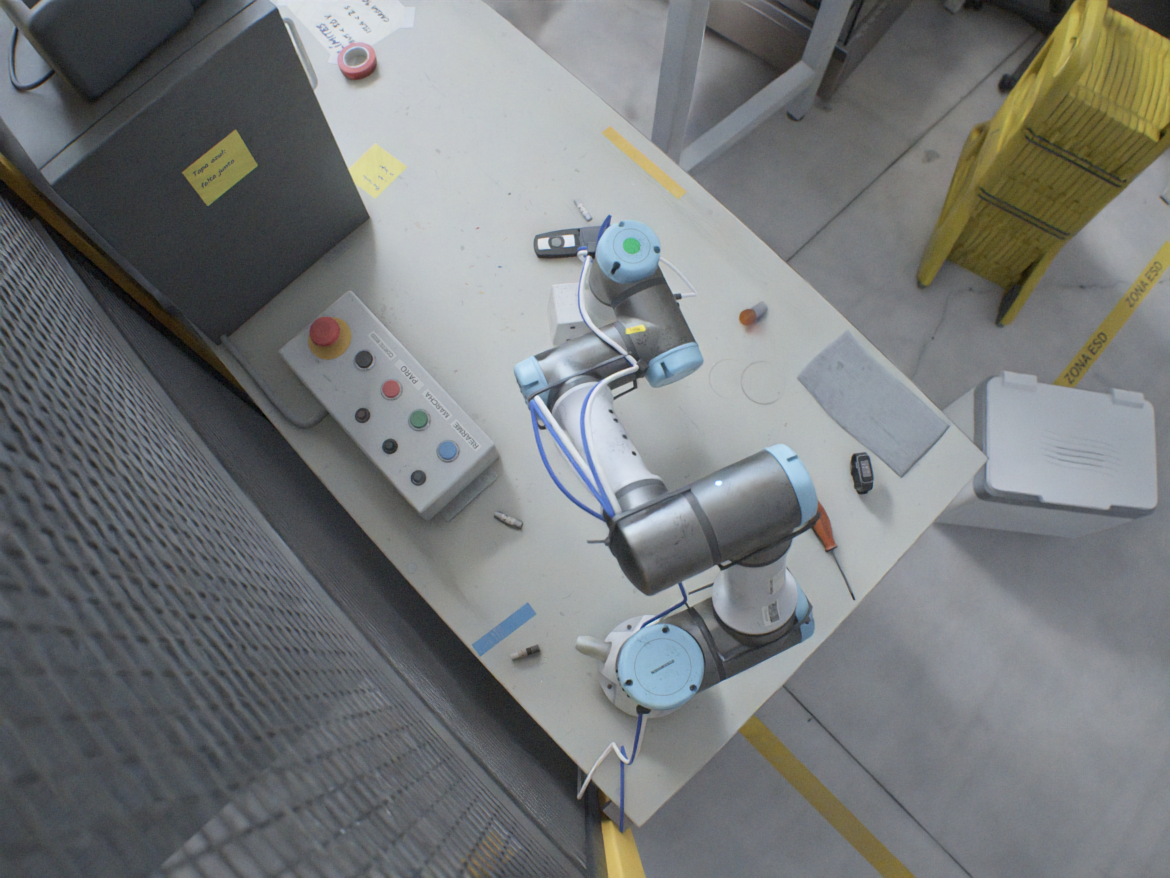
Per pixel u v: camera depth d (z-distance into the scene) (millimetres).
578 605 1104
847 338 1201
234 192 970
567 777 1273
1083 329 2083
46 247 840
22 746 213
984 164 1816
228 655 433
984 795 1793
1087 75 1466
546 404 843
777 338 1200
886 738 1826
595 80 2235
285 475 1260
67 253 936
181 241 961
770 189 2160
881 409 1176
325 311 1134
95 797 1750
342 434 1155
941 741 1824
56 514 1912
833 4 1779
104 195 814
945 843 1767
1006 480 1622
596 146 1274
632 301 859
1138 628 1891
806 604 916
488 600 1104
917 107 2239
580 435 806
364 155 1264
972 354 2057
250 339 1188
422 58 1312
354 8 1338
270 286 1174
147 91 776
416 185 1252
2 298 547
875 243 2128
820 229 2134
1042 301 2099
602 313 961
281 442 1581
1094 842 1763
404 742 612
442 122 1281
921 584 1913
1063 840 1766
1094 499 1615
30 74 784
